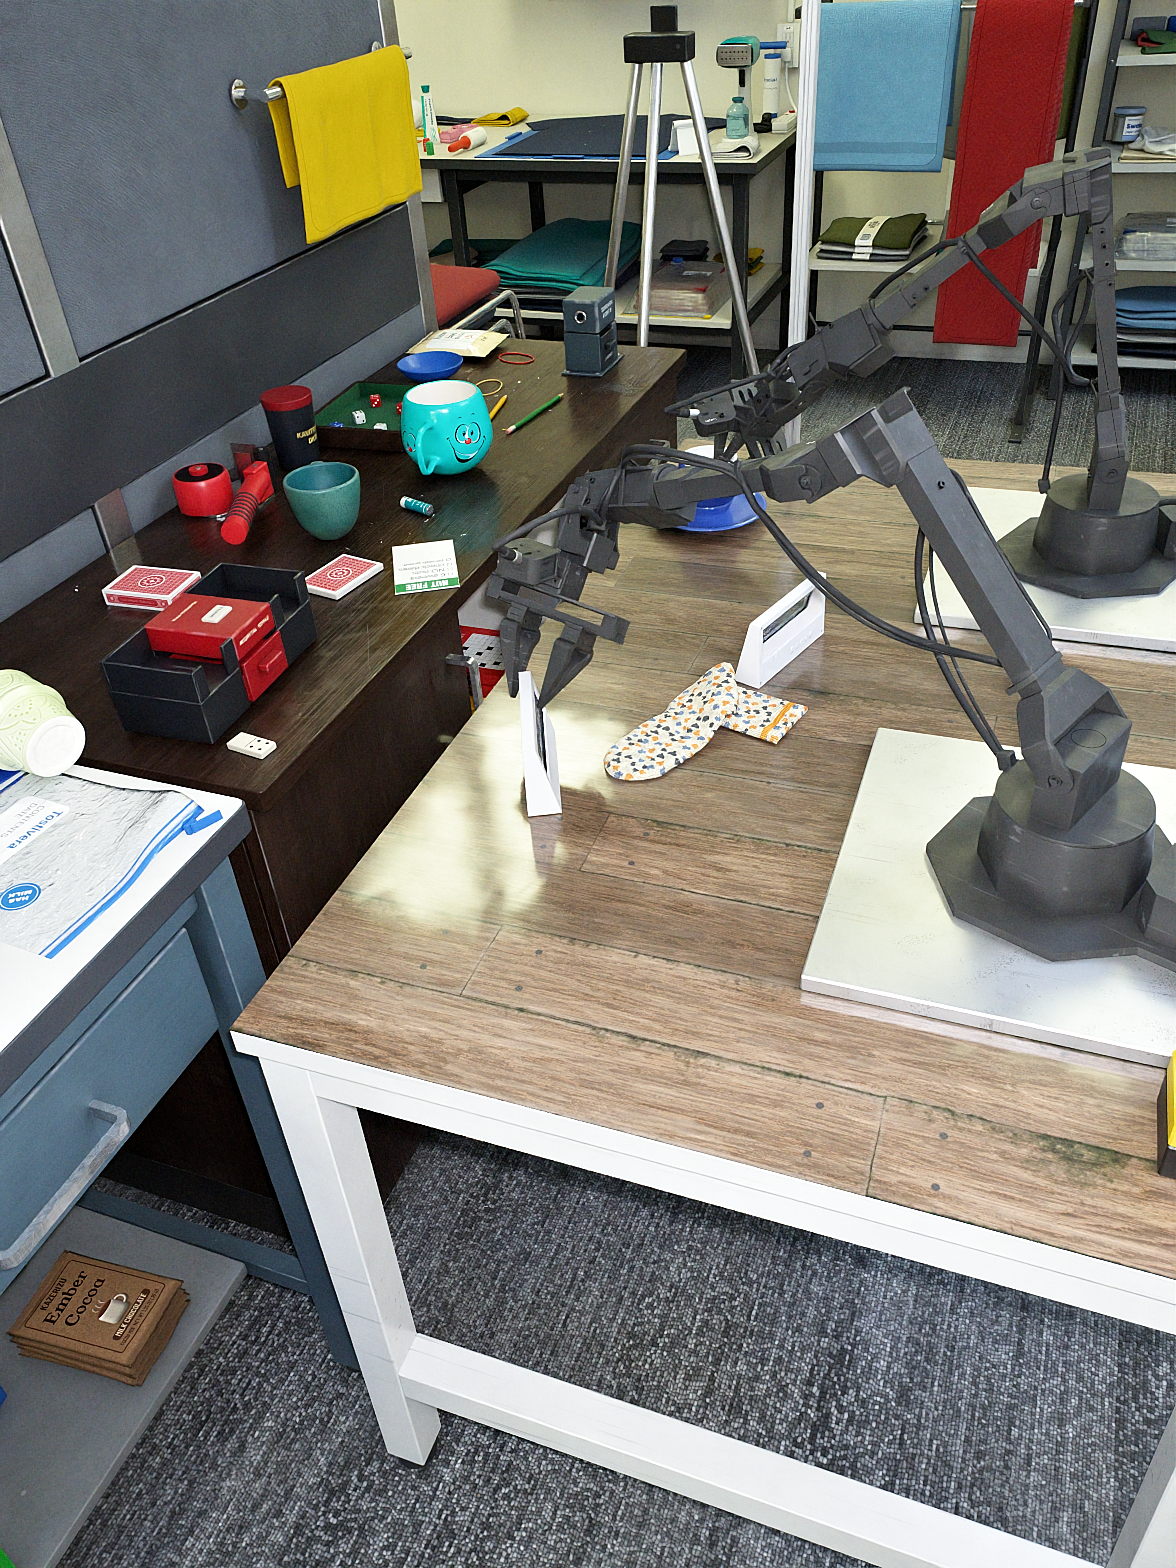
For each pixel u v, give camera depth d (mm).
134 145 1522
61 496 1501
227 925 1074
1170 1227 802
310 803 1263
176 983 1037
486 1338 1547
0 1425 1304
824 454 953
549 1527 1371
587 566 1202
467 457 1678
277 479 1744
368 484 1712
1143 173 3834
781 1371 1493
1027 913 1004
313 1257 1368
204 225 1659
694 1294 1578
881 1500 1165
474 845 1155
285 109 1724
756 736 1265
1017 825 984
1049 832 971
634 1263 1617
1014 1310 1539
